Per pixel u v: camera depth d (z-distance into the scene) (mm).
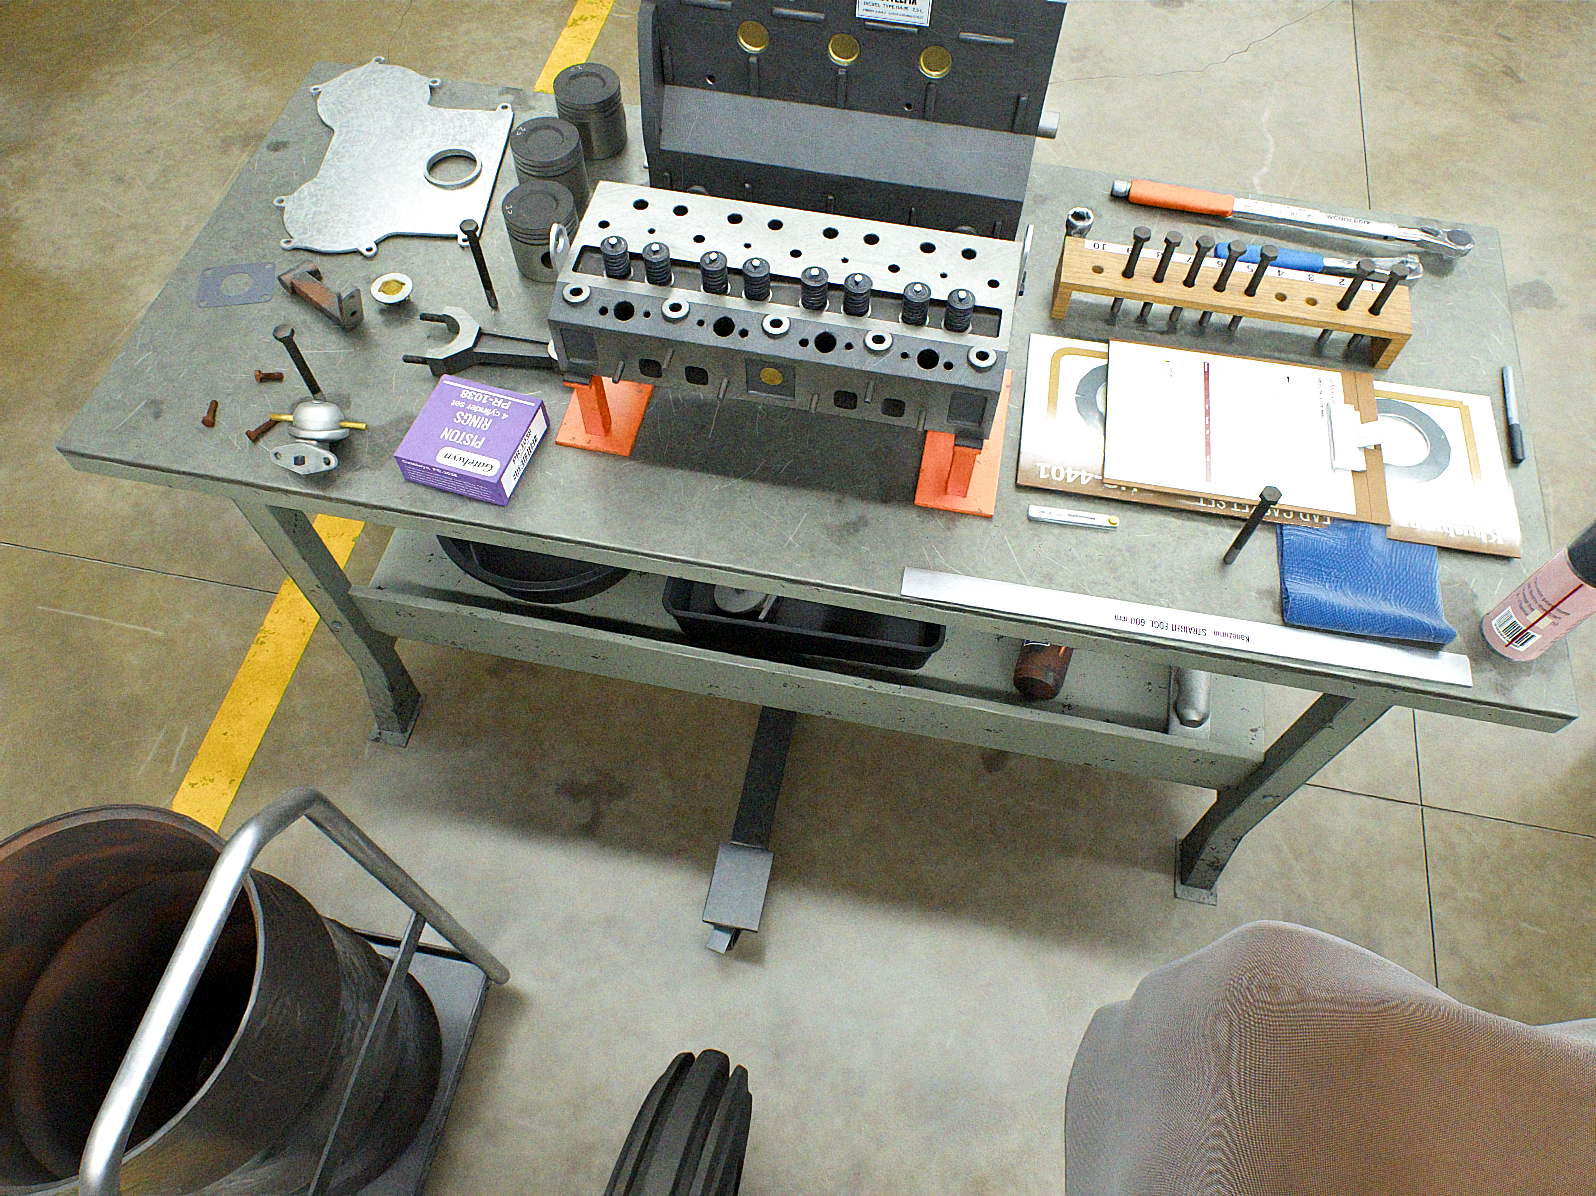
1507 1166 618
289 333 1194
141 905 1341
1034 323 1393
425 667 2071
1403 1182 623
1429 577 1203
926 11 1178
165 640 2090
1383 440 1253
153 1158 1036
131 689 2038
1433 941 1851
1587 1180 607
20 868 1156
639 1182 1093
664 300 1117
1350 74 3010
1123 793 1969
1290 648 1161
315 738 1996
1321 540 1219
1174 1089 769
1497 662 1163
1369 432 1268
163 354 1343
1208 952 818
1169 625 1173
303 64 2956
